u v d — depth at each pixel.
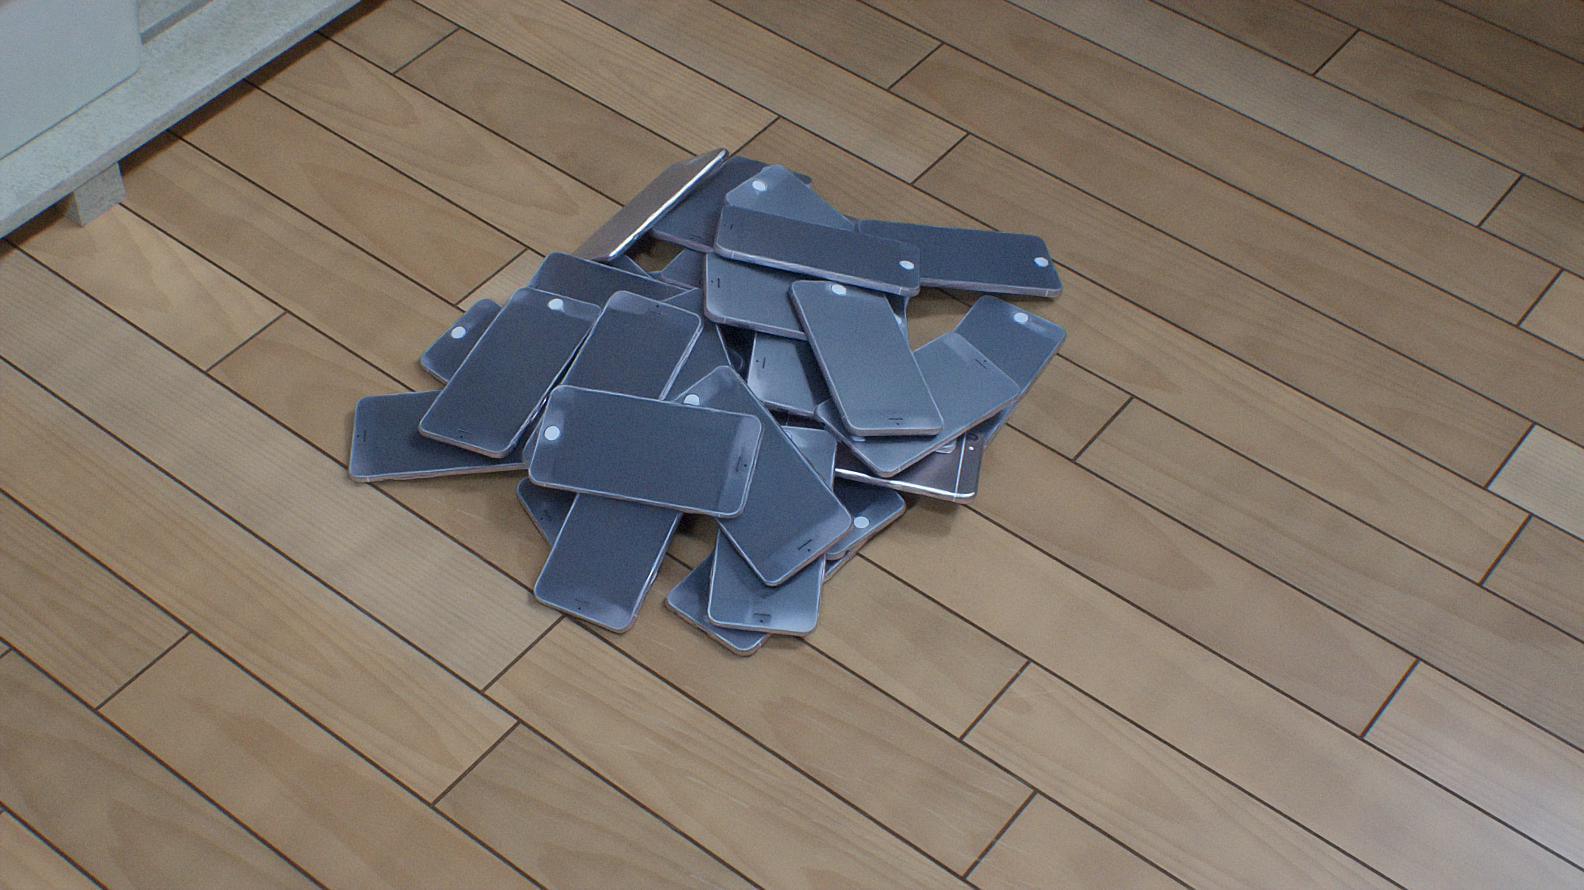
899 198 1.620
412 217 1.590
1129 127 1.679
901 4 1.768
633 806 1.275
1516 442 1.482
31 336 1.501
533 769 1.290
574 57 1.712
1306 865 1.264
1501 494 1.452
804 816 1.275
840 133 1.664
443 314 1.528
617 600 1.353
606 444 1.380
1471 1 1.795
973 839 1.268
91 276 1.540
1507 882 1.261
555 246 1.575
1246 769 1.305
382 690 1.322
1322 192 1.638
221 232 1.573
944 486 1.400
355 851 1.250
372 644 1.344
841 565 1.389
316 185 1.608
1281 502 1.441
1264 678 1.349
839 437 1.394
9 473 1.422
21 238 1.562
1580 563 1.416
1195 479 1.452
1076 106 1.693
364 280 1.547
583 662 1.340
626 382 1.422
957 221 1.606
